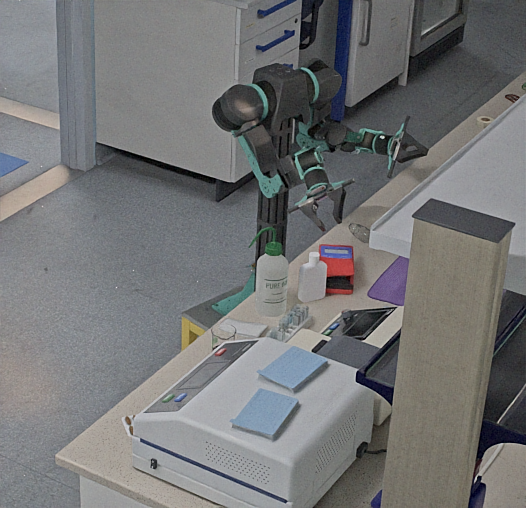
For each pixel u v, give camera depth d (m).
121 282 4.834
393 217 2.029
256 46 5.161
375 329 2.739
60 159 5.742
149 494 2.414
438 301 1.892
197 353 2.834
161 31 5.219
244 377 2.457
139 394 2.691
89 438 2.555
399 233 1.983
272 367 2.462
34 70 6.664
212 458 2.338
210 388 2.421
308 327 2.944
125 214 5.309
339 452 2.420
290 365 2.470
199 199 5.454
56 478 3.827
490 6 7.897
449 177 2.164
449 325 1.900
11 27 7.223
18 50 6.910
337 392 2.426
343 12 5.924
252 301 3.033
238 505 2.354
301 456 2.266
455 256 1.844
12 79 6.546
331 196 3.052
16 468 3.860
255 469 2.290
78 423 4.067
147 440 2.413
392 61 6.458
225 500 2.367
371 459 2.533
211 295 4.778
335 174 5.719
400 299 3.062
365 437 2.527
